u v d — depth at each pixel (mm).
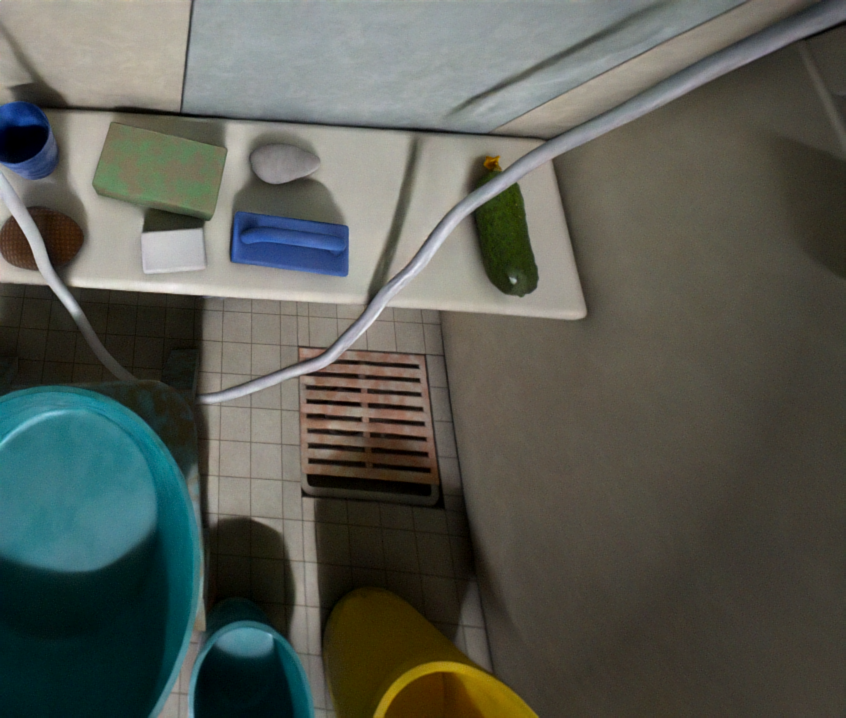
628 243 486
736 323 402
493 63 434
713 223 419
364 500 719
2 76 525
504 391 639
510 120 554
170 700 642
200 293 525
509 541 625
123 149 523
